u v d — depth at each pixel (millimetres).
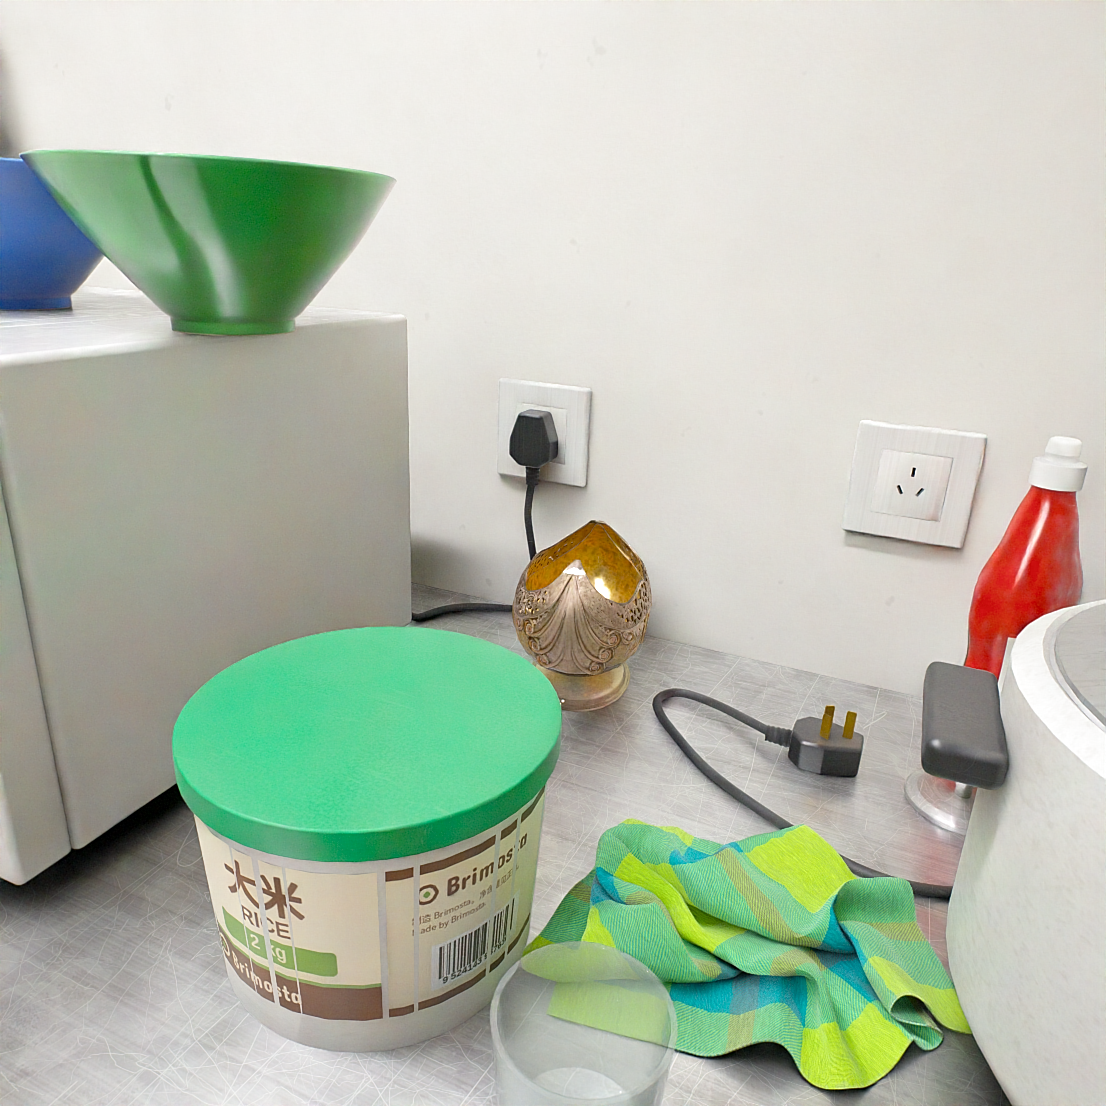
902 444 605
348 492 598
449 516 795
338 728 362
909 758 579
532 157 658
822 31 555
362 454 606
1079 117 515
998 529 604
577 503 735
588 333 684
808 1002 376
